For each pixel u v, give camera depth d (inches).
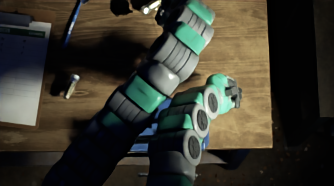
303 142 115.83
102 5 84.03
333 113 87.23
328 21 89.44
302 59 111.50
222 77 70.31
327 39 89.01
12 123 81.54
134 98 63.00
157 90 63.06
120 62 82.68
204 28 64.64
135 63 82.61
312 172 114.87
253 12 83.38
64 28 83.63
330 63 88.42
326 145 115.63
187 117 61.91
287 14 119.95
